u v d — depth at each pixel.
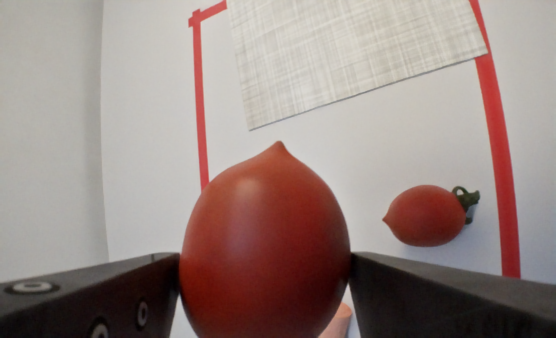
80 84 0.612
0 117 0.470
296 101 0.382
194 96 0.470
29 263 0.487
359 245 0.343
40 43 0.539
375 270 0.081
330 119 0.362
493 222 0.276
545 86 0.252
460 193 0.292
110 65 0.593
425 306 0.054
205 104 0.458
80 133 0.605
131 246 0.545
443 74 0.301
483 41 0.278
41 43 0.540
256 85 0.411
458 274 0.056
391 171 0.327
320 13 0.367
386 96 0.330
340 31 0.354
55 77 0.565
